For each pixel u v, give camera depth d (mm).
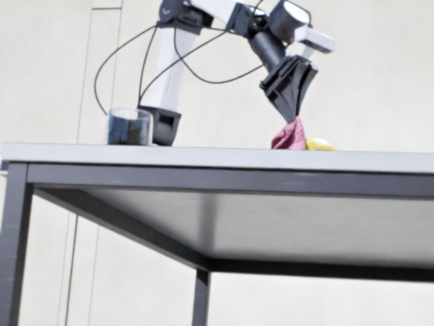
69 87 4992
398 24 4626
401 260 2826
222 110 4760
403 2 4642
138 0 4994
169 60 2370
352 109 4599
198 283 3101
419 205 2017
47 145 1891
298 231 2461
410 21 4614
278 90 2093
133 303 4675
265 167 1789
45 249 4845
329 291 4454
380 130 4545
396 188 1737
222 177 1812
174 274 4654
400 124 4527
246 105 4734
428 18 4595
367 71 4618
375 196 1754
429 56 4557
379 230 2353
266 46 2127
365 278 2990
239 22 2184
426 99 4520
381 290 4396
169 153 1833
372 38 4644
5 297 1858
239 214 2289
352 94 4614
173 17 2359
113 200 2244
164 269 4671
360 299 4412
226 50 4818
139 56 4929
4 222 1890
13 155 1903
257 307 4522
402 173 1741
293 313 4475
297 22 2098
